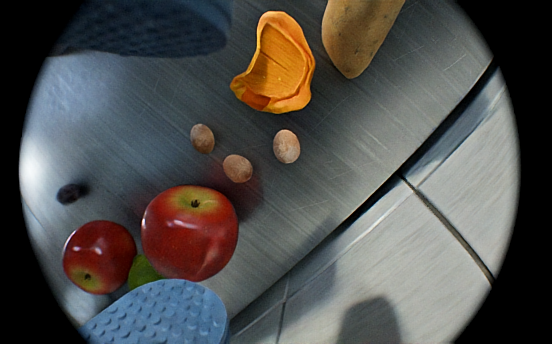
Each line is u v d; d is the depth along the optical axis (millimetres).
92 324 52
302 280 202
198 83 179
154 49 50
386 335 91
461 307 70
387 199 171
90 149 229
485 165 102
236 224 169
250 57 164
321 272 184
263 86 166
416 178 154
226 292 245
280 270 218
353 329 111
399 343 83
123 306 62
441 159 142
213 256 150
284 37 151
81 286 192
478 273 72
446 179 125
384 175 169
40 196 286
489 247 75
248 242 216
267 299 240
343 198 182
